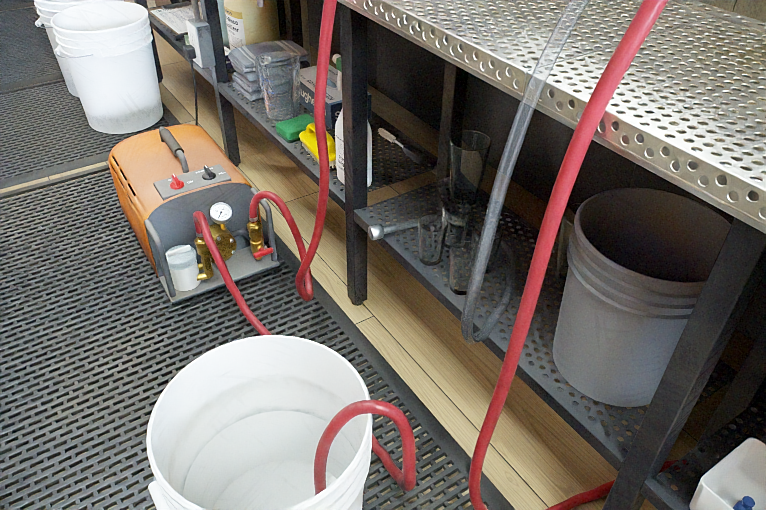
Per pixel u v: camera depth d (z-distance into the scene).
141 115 2.219
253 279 1.643
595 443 0.945
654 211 0.980
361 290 1.549
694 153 0.557
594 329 0.911
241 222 1.638
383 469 1.218
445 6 0.856
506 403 1.354
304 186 2.001
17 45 2.856
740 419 0.969
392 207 1.394
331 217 1.873
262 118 1.712
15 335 1.475
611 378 0.944
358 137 1.279
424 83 2.267
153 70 2.208
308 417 1.082
